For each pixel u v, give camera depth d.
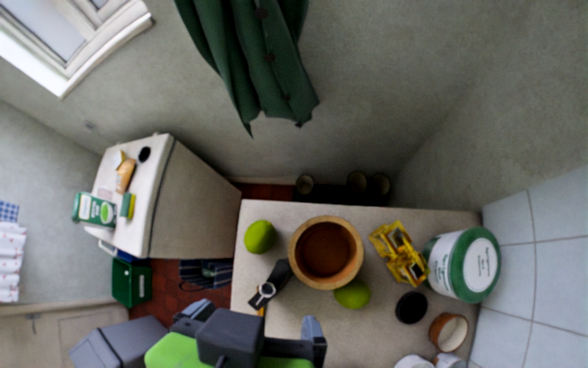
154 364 0.052
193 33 0.186
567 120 0.086
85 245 0.864
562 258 0.096
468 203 0.394
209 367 0.061
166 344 0.067
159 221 0.594
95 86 0.374
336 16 0.272
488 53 0.216
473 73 0.290
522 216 0.195
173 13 0.235
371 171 1.047
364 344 0.296
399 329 0.293
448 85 0.366
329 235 0.370
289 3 0.189
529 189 0.179
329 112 0.615
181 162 0.708
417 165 0.755
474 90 0.313
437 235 0.337
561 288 0.085
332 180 1.259
